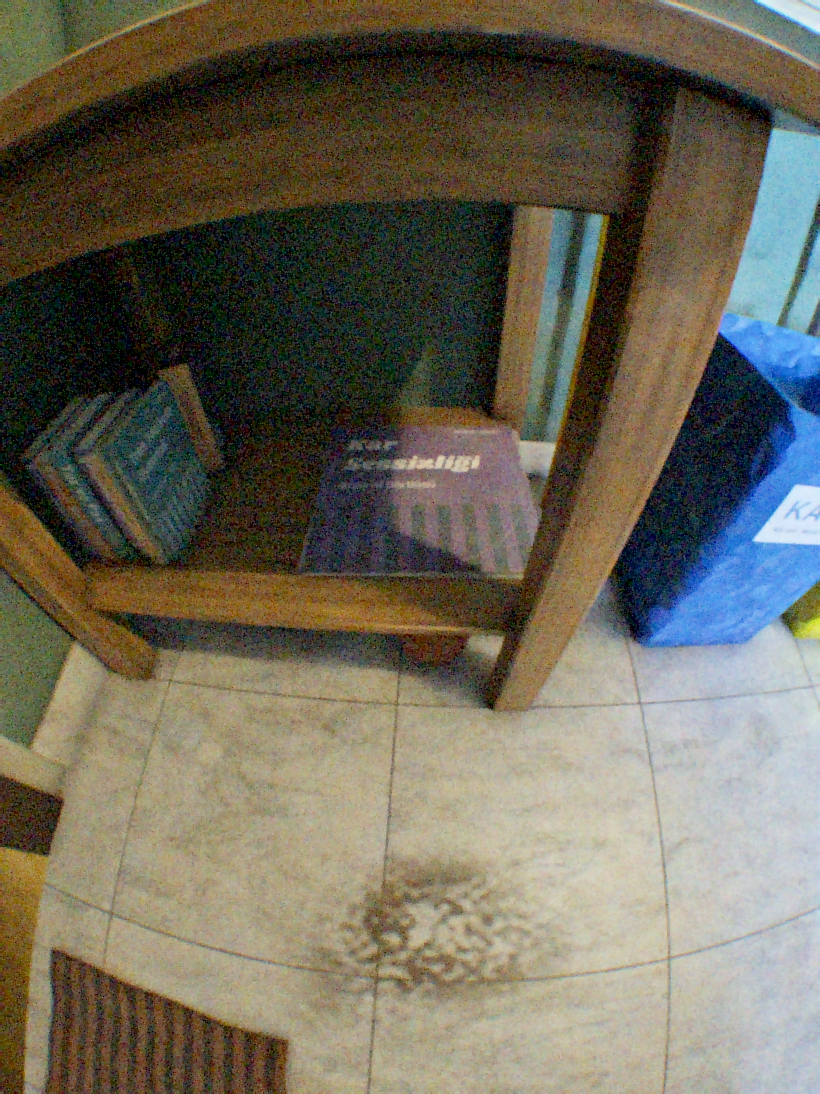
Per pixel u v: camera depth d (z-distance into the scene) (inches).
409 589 20.99
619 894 17.95
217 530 23.78
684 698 25.04
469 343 29.75
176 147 5.85
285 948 16.75
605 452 10.36
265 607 20.44
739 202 5.37
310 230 23.80
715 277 6.64
